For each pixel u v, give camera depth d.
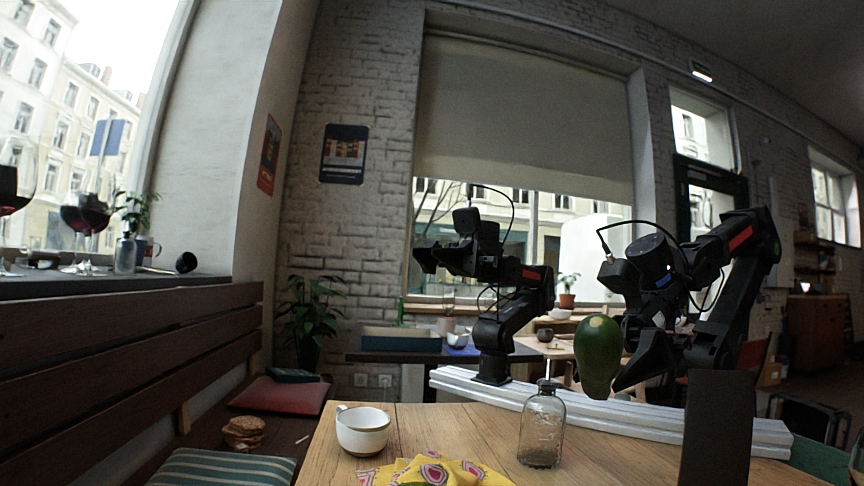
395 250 2.239
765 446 0.376
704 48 2.986
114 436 0.535
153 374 0.717
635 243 0.453
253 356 1.597
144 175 1.273
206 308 1.047
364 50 2.262
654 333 0.342
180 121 1.364
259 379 1.414
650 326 0.386
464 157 2.608
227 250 1.393
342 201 2.189
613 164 2.875
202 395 1.087
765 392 2.405
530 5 2.547
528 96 2.751
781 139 3.217
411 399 2.113
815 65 2.592
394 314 2.216
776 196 3.031
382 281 2.213
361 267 2.196
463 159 2.606
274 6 1.472
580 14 2.646
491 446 0.502
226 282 1.328
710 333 0.467
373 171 2.238
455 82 2.633
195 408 1.023
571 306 2.482
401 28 2.320
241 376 1.502
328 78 2.202
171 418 0.859
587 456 0.460
